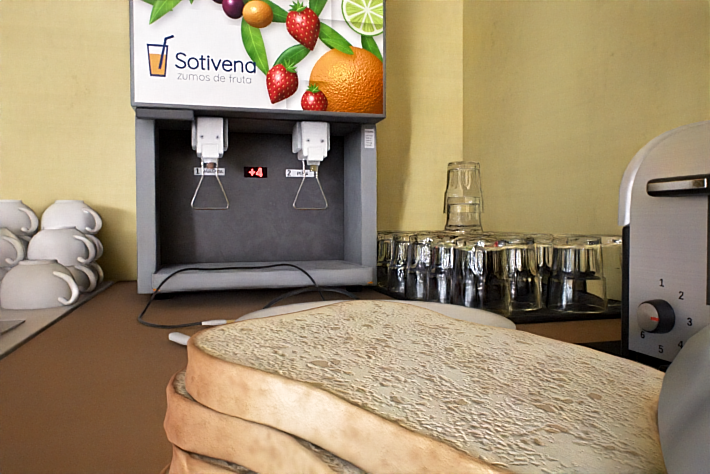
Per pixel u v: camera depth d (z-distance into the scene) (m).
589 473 0.089
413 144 1.247
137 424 0.311
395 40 1.230
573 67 0.892
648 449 0.101
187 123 0.850
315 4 0.787
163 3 0.735
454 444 0.094
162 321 0.634
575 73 0.887
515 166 1.062
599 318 0.633
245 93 0.765
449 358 0.142
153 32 0.733
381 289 0.872
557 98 0.933
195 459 0.123
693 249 0.329
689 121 0.679
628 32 0.775
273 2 0.772
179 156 0.909
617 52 0.797
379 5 0.812
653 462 0.096
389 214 1.237
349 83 0.803
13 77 1.039
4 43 1.033
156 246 0.799
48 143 1.056
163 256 0.907
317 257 0.973
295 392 0.112
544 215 0.973
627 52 0.778
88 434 0.297
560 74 0.925
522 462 0.090
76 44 1.065
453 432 0.098
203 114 0.785
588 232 0.861
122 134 1.090
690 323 0.332
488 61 1.158
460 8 1.269
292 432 0.113
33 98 1.048
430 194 1.261
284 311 0.445
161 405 0.343
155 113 0.738
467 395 0.117
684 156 0.346
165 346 0.506
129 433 0.298
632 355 0.382
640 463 0.095
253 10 0.765
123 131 1.090
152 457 0.267
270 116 0.801
